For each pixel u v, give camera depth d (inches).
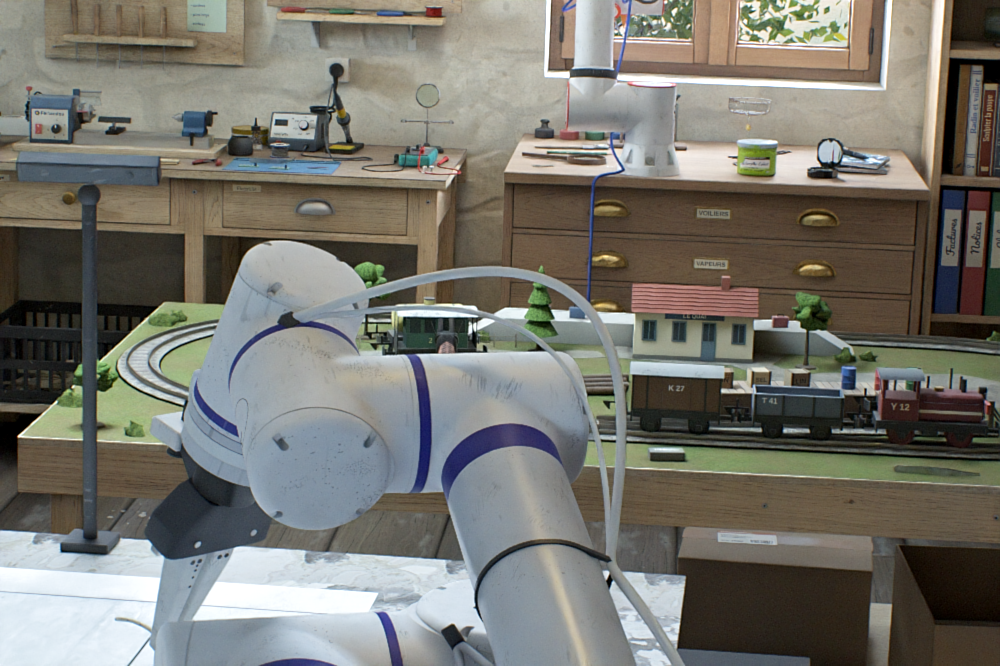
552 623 59.92
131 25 253.27
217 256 258.53
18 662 101.15
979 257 239.97
